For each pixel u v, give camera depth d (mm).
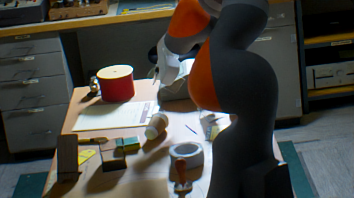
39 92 4170
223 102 1840
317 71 4549
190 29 2337
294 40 4199
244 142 1864
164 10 4076
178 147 2280
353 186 3626
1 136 4704
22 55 4107
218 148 1911
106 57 4872
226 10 1965
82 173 2256
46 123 4221
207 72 1856
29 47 4056
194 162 2208
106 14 4118
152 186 2122
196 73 1879
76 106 2810
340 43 4440
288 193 1901
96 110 2737
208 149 2330
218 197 1918
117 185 2150
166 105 2726
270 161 1888
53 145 4259
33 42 4092
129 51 4874
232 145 1879
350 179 3698
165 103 2746
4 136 4699
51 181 2224
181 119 2585
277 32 4185
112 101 2800
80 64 4757
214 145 1934
